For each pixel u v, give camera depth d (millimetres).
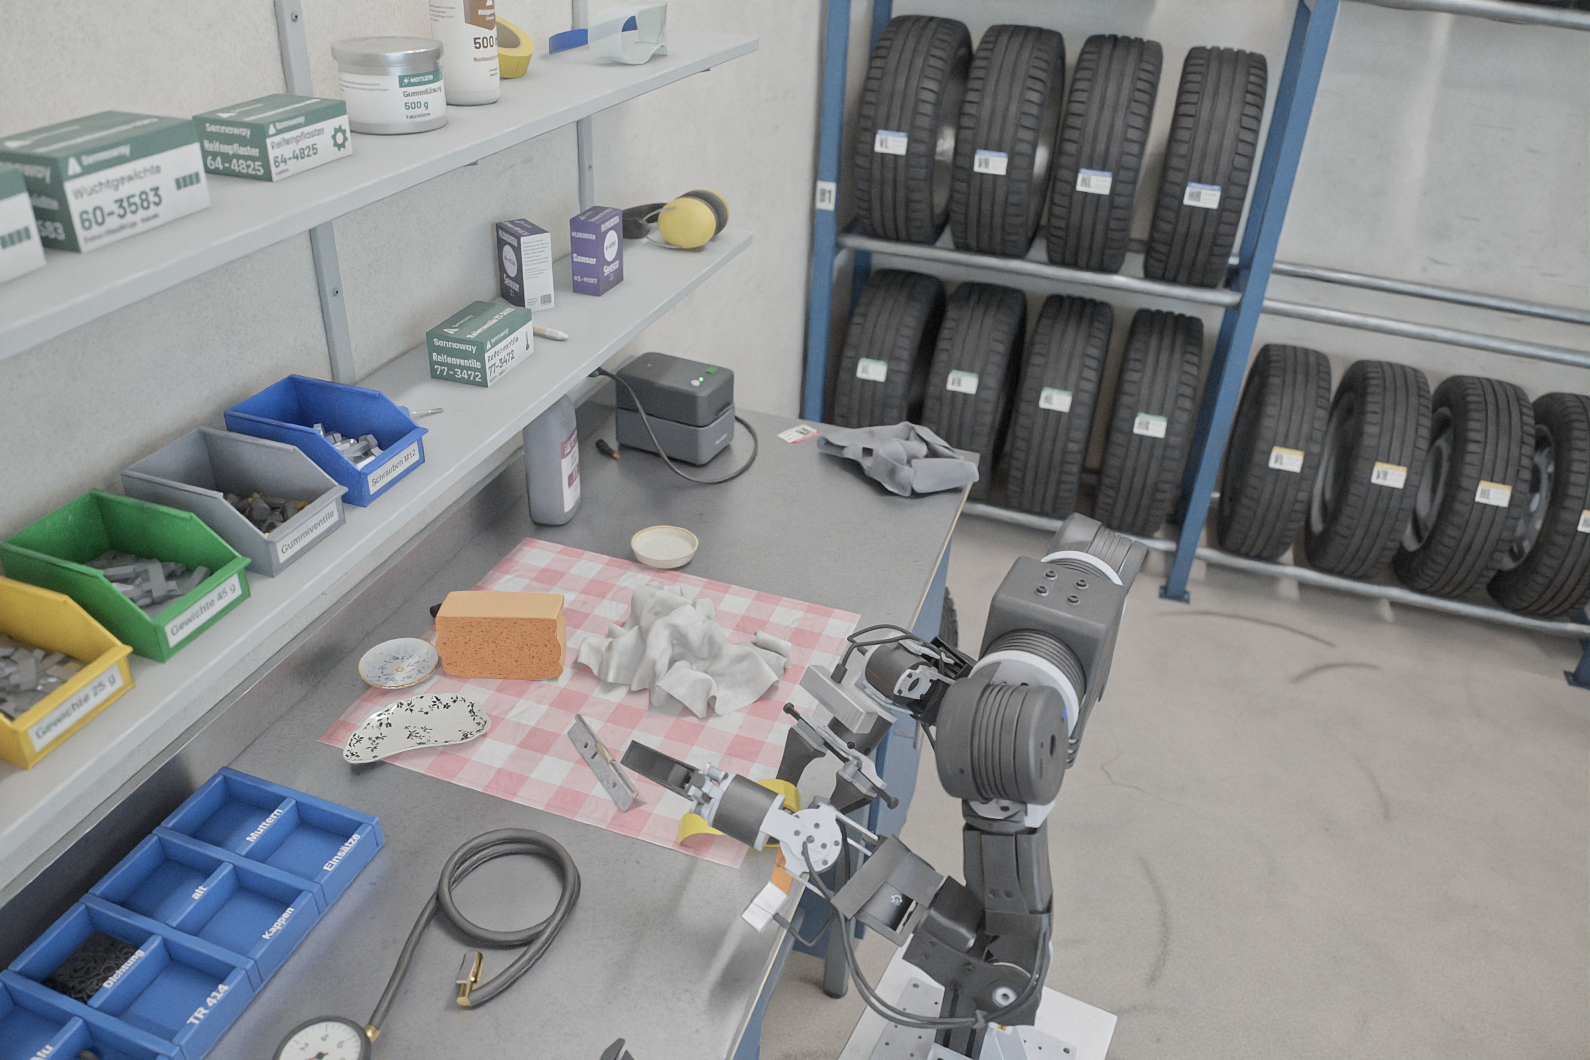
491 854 1173
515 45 1421
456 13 1191
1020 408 3067
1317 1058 1998
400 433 1190
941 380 3112
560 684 1423
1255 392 3283
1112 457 3027
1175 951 2196
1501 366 3214
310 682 1390
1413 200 3081
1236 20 3009
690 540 1702
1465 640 3139
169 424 1112
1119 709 2823
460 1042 994
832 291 3493
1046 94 2738
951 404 3117
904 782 2134
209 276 1122
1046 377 3038
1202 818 2510
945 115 3238
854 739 1178
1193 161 2622
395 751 1280
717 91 2288
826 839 1026
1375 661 3038
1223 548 3214
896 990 1555
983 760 928
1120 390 3004
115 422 1048
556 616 1382
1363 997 2113
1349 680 2961
